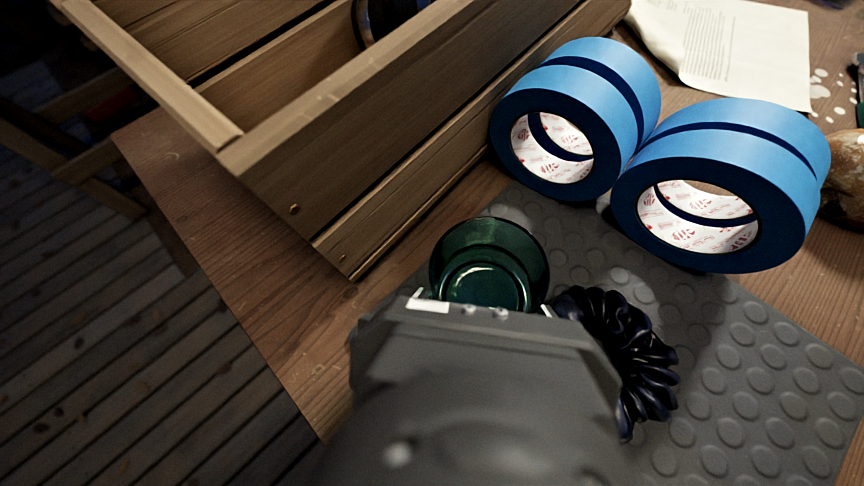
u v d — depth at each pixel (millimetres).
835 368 248
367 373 103
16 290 1144
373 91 163
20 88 1616
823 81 383
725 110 223
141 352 1034
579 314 239
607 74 241
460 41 193
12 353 1049
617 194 270
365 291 294
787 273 286
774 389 244
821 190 299
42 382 1009
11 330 1082
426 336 128
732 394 243
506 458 52
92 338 1060
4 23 1619
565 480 53
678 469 225
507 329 136
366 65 155
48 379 1015
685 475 223
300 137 146
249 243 319
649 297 277
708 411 239
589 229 307
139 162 370
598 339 264
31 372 1021
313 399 257
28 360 1037
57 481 892
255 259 312
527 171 312
